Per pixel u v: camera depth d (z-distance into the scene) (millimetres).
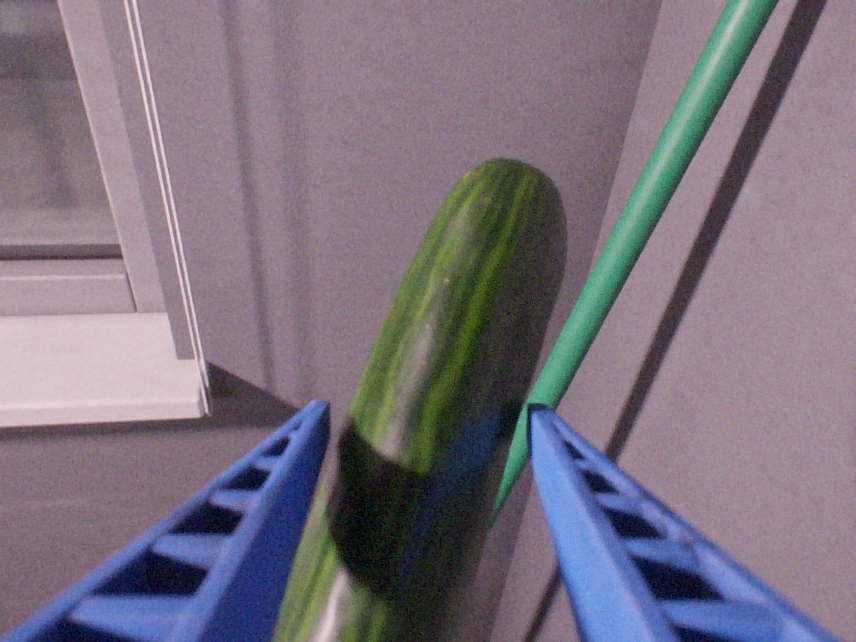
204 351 669
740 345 424
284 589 107
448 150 566
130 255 673
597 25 516
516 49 520
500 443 146
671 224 506
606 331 630
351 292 647
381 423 137
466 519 136
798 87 366
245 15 479
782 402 386
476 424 139
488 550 971
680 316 496
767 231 395
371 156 560
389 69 517
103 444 734
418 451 133
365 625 122
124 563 82
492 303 143
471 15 499
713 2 444
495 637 1110
